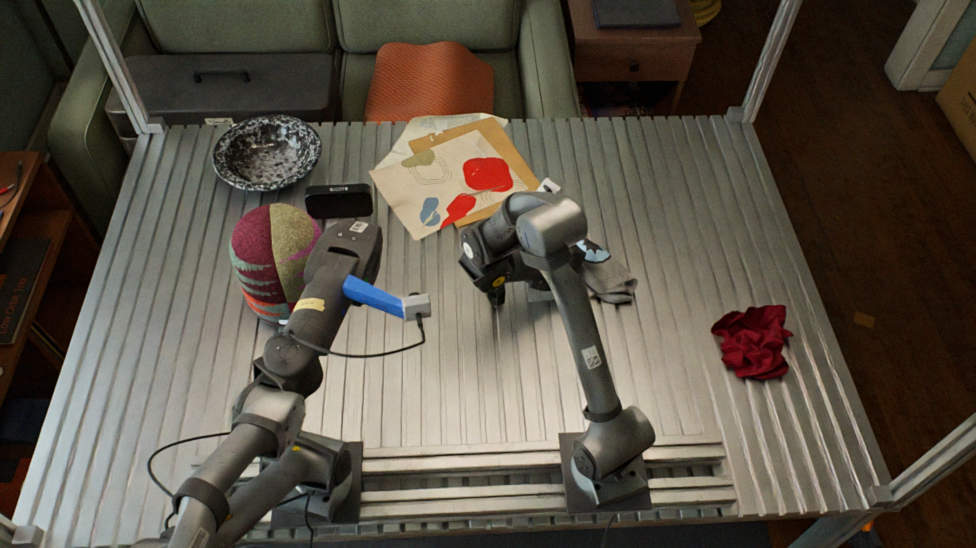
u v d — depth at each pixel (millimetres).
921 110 2991
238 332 1384
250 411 873
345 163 1661
